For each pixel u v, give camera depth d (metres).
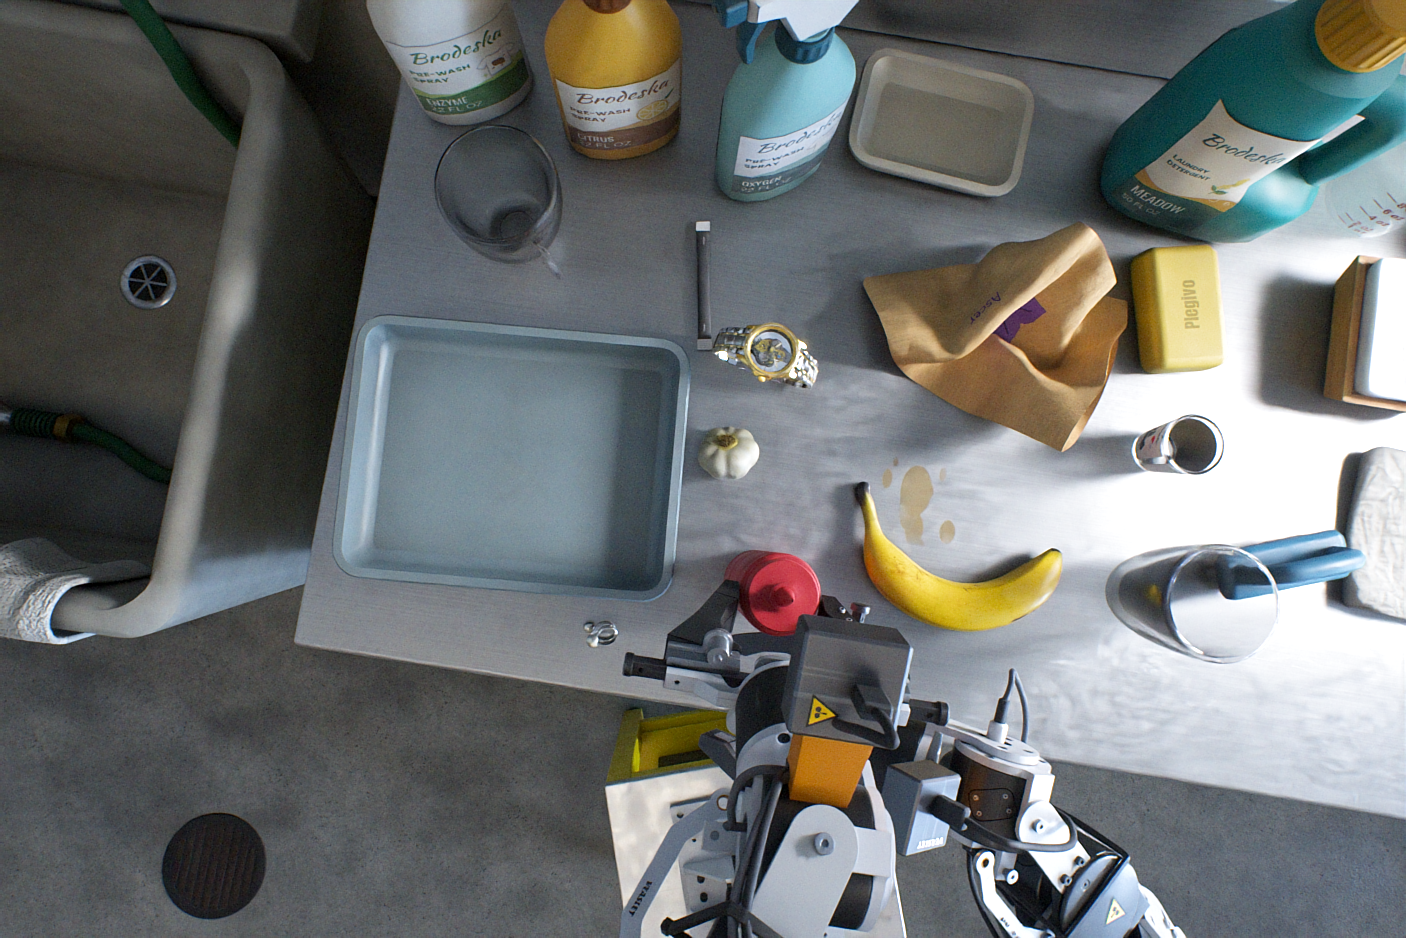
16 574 0.698
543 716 1.545
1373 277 0.661
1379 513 0.683
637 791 1.079
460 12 0.563
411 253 0.691
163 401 1.025
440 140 0.699
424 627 0.668
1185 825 1.557
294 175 0.773
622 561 0.673
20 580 0.685
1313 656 0.683
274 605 1.549
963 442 0.690
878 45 0.714
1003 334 0.692
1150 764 0.673
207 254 1.040
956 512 0.685
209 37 0.721
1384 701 0.682
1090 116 0.714
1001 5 0.654
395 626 0.668
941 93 0.708
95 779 1.518
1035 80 0.715
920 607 0.646
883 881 0.316
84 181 1.043
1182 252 0.670
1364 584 0.673
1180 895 1.547
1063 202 0.707
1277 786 0.674
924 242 0.702
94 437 0.997
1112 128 0.713
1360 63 0.494
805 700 0.310
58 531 0.983
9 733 1.521
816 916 0.301
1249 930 1.545
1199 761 0.674
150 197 1.044
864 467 0.686
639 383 0.684
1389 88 0.536
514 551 0.671
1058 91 0.715
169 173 0.990
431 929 1.512
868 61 0.694
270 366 0.786
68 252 1.036
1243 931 1.545
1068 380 0.660
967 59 0.715
